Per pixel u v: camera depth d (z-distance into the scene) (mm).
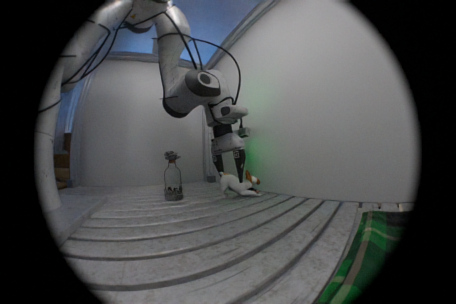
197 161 732
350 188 194
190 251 128
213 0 805
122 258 84
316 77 249
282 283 66
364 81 150
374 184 148
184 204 304
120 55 461
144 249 109
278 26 311
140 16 213
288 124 336
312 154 278
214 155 418
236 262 110
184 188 522
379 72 113
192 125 733
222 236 156
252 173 461
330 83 221
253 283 72
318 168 264
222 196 366
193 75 278
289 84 321
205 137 727
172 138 666
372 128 153
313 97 265
